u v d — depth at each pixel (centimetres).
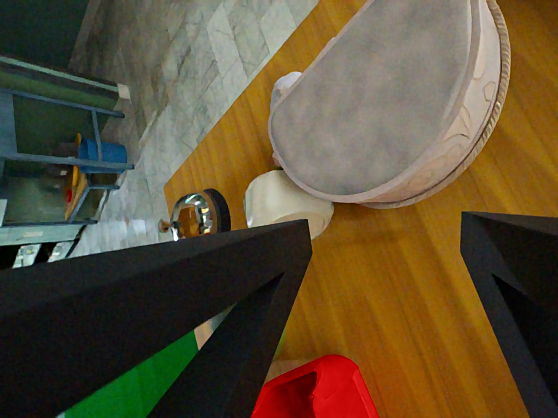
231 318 6.4
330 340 29.6
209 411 5.0
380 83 17.2
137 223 246.3
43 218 286.4
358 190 18.3
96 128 240.0
